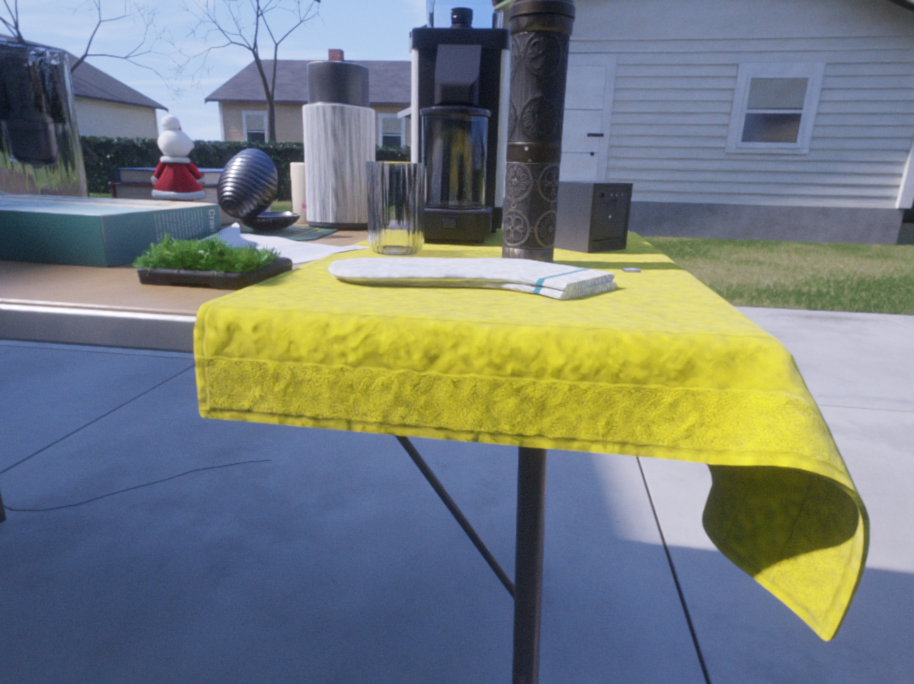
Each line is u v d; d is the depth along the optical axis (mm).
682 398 379
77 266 583
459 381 399
